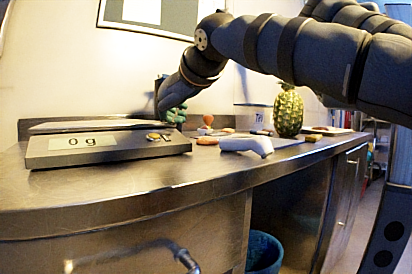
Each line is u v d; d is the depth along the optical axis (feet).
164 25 2.715
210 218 0.943
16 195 0.514
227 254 1.053
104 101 2.424
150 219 0.752
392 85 0.303
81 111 2.256
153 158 1.237
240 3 3.678
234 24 0.611
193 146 1.719
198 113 3.338
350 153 2.485
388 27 0.417
